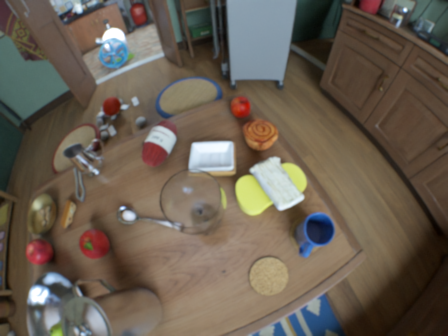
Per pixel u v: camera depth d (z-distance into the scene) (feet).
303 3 4.742
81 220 1.423
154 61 5.785
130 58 6.276
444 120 1.603
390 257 2.192
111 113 3.915
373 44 2.203
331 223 1.087
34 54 3.290
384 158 3.191
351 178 3.022
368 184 2.927
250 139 1.604
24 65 3.305
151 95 4.611
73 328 0.448
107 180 1.640
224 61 4.232
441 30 1.517
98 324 0.520
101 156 1.663
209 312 1.045
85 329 0.488
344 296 2.025
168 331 0.964
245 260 1.232
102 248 1.141
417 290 1.781
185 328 0.981
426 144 2.045
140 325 0.733
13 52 2.821
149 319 0.832
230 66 3.870
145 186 1.585
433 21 1.555
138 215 1.445
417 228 2.344
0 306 1.535
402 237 2.320
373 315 1.766
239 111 1.808
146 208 1.475
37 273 1.111
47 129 4.493
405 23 1.754
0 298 1.815
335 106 4.038
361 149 3.341
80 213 1.461
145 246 1.308
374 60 2.361
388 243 2.320
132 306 0.776
